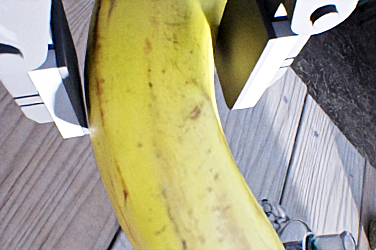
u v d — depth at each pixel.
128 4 0.088
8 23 0.053
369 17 2.995
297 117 0.488
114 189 0.083
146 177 0.078
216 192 0.080
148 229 0.078
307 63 2.271
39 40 0.058
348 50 2.741
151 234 0.077
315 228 0.446
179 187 0.078
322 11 0.067
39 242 0.241
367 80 2.818
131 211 0.080
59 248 0.248
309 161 0.478
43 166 0.256
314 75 2.286
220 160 0.084
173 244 0.077
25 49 0.059
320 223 0.455
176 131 0.081
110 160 0.082
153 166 0.078
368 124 2.608
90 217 0.268
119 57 0.084
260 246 0.081
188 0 0.092
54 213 0.252
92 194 0.273
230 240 0.078
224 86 0.109
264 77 0.091
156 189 0.078
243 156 0.396
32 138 0.256
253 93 0.099
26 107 0.086
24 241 0.235
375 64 3.023
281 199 0.422
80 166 0.273
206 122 0.086
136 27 0.086
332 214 0.478
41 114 0.091
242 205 0.082
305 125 0.496
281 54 0.082
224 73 0.107
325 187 0.485
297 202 0.436
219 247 0.077
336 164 0.521
